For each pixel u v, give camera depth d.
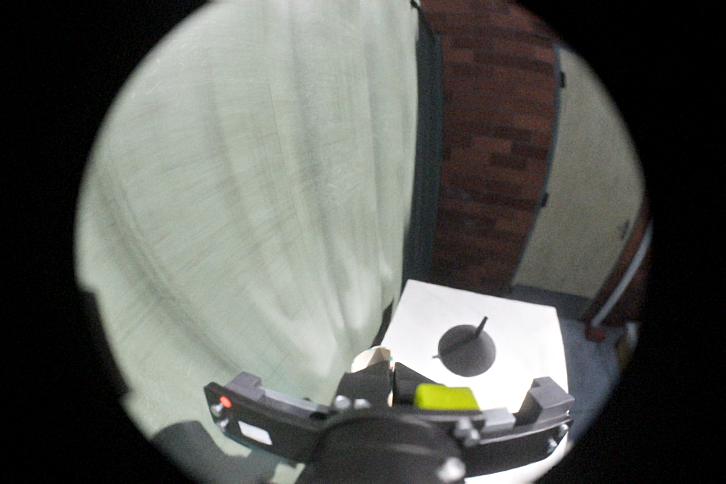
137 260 0.084
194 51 0.065
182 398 0.105
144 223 0.075
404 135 0.523
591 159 0.730
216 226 0.120
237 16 0.074
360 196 0.314
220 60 0.084
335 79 0.195
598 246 0.934
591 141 0.678
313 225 0.257
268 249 0.169
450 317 0.499
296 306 0.216
